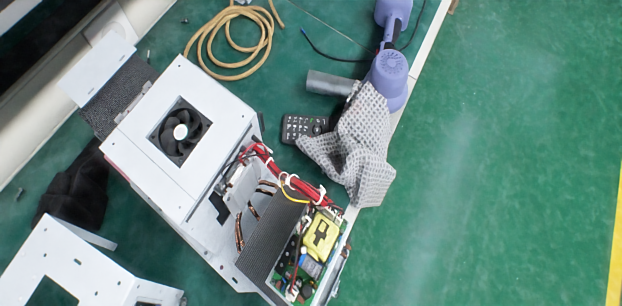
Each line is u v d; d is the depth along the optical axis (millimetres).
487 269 1251
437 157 1439
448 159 1436
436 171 1412
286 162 541
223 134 351
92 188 501
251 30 656
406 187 1381
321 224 322
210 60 624
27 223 495
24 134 512
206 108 364
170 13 672
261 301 456
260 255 389
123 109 468
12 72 479
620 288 1231
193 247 457
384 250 1275
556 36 1733
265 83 605
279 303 378
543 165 1430
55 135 555
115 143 345
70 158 539
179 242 487
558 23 1771
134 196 514
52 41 503
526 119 1524
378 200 541
